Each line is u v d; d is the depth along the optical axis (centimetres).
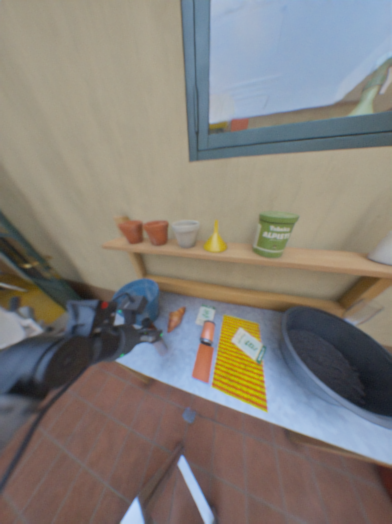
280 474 58.2
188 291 68.7
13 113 43.1
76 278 116.8
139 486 57.2
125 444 68.5
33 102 39.3
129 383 93.8
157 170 42.2
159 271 73.9
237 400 33.5
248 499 53.3
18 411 9.6
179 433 71.7
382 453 24.3
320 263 30.4
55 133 43.5
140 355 44.8
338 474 56.8
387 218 32.2
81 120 38.9
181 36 24.5
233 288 63.0
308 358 40.8
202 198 43.8
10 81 37.3
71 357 13.9
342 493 52.7
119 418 77.6
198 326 54.6
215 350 45.6
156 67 28.1
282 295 56.8
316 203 35.2
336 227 37.1
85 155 45.5
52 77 34.1
